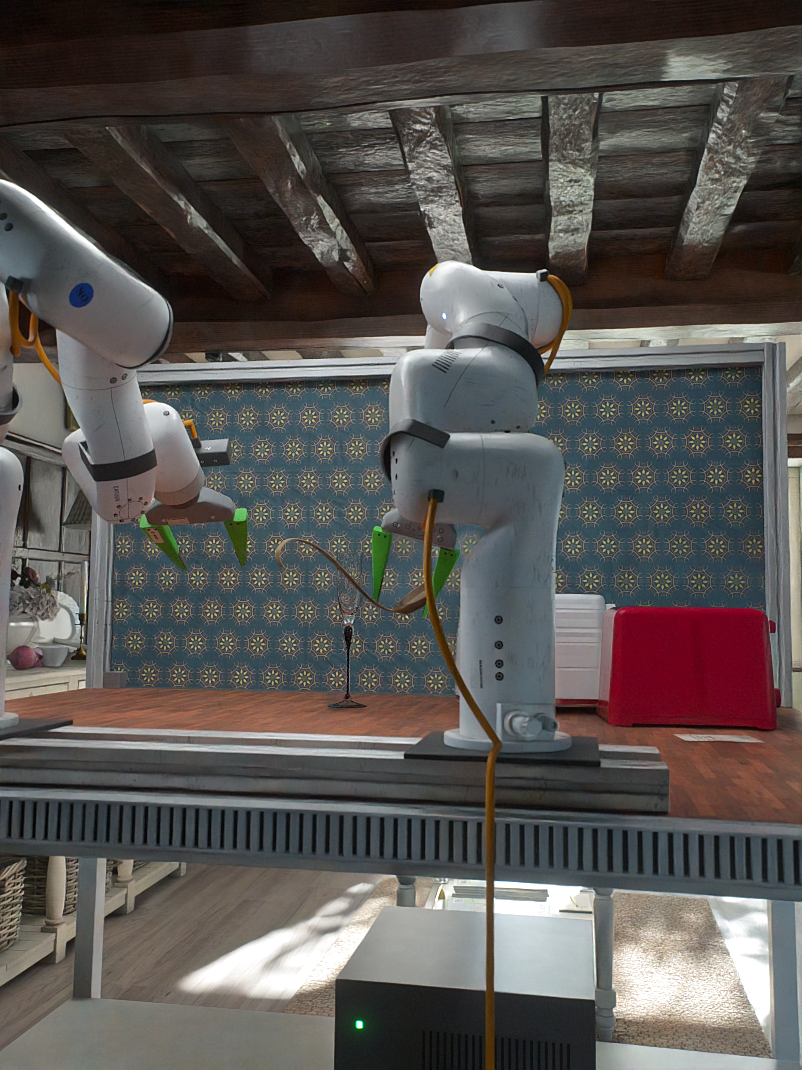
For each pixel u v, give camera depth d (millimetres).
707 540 2071
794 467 5798
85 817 963
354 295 3227
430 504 963
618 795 914
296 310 3257
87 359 1111
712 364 2067
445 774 943
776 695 1649
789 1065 1895
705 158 2262
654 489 2099
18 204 959
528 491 984
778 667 1989
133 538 2300
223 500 1415
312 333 3274
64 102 1783
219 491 2272
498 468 983
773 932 1939
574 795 921
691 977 2960
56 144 2403
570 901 3260
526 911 2962
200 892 3810
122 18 1668
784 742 1437
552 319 1204
